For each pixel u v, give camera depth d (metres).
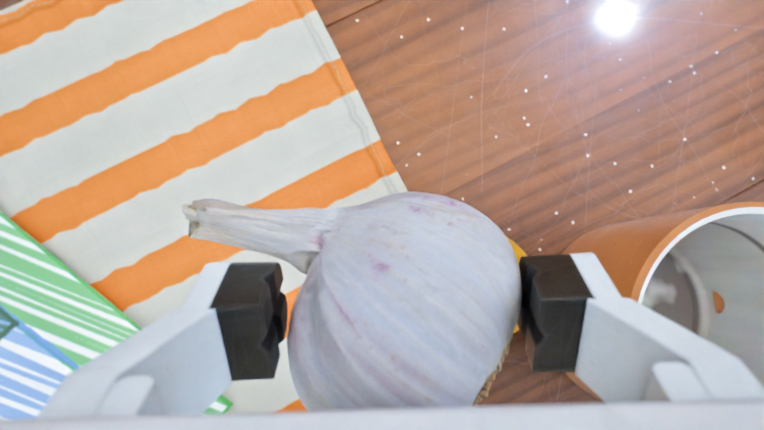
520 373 0.251
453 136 0.262
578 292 0.098
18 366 0.238
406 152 0.260
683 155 0.266
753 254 0.202
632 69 0.270
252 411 0.243
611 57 0.270
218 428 0.063
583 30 0.271
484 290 0.098
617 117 0.267
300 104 0.259
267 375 0.104
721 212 0.161
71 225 0.249
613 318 0.092
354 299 0.094
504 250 0.104
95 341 0.241
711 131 0.268
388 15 0.267
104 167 0.252
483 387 0.107
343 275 0.098
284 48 0.262
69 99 0.255
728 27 0.275
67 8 0.259
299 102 0.260
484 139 0.263
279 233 0.113
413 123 0.262
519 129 0.264
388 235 0.101
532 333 0.105
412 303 0.091
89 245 0.248
